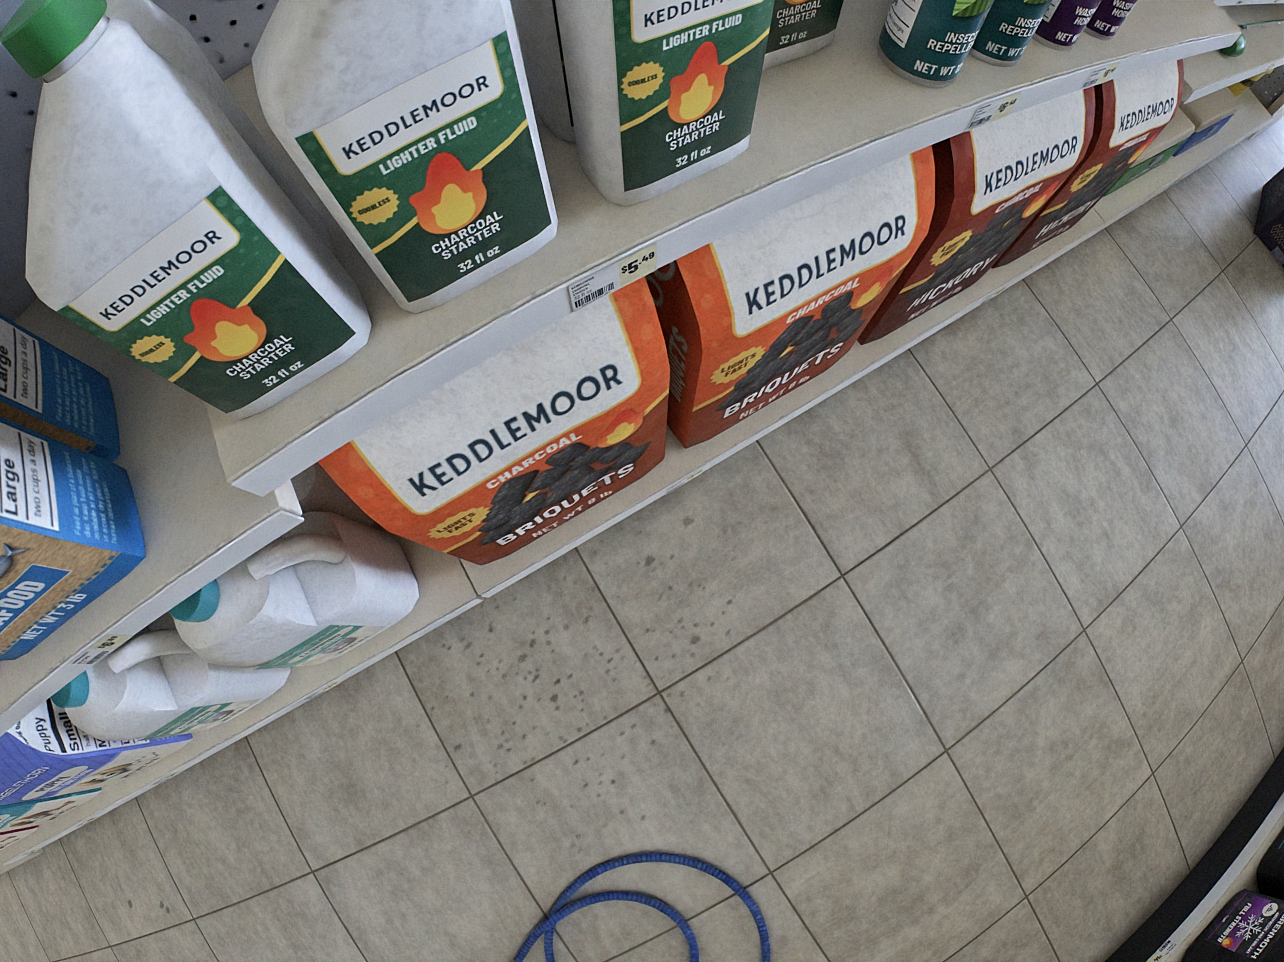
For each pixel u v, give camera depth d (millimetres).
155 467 354
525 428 444
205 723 614
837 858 763
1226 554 863
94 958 656
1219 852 690
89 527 285
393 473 414
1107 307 989
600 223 326
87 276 159
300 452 307
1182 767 768
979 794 780
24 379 264
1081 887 727
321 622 543
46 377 287
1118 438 921
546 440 468
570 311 345
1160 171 922
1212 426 928
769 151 340
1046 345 965
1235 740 772
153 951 681
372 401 308
